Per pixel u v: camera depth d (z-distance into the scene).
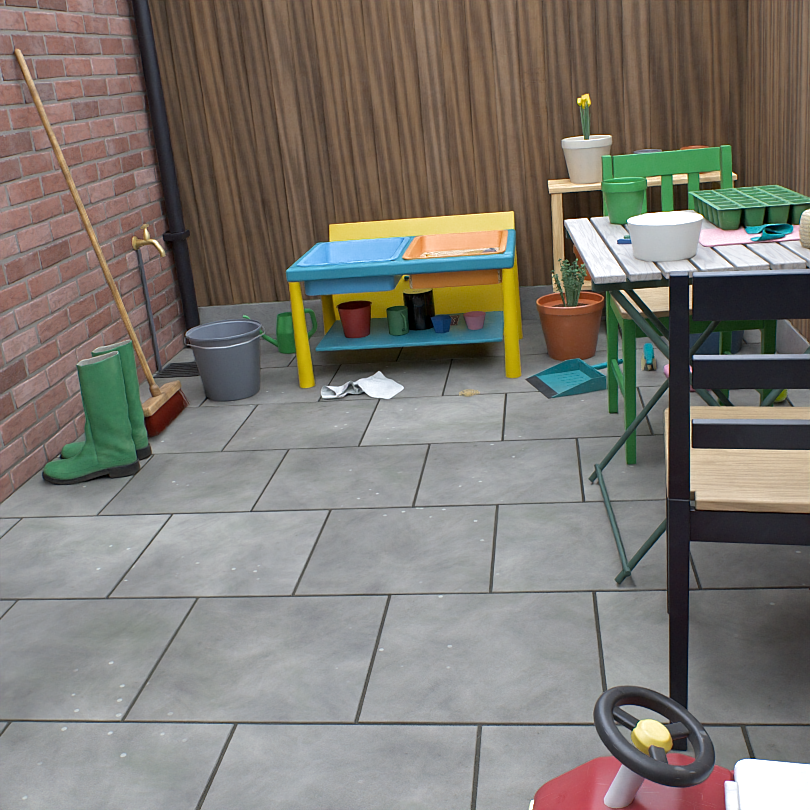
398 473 2.873
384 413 3.381
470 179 4.219
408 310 3.850
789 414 1.824
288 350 4.212
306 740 1.758
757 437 1.456
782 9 3.329
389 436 3.166
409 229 4.277
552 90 4.051
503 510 2.574
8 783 1.717
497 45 4.019
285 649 2.044
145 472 3.062
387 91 4.140
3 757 1.787
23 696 1.966
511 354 3.591
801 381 1.399
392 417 3.335
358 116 4.186
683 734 1.215
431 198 4.261
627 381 2.695
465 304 4.207
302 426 3.333
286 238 4.408
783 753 1.612
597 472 2.635
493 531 2.470
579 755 1.655
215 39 4.158
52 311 3.281
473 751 1.689
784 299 1.350
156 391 3.425
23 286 3.107
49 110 3.320
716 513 1.529
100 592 2.351
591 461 2.826
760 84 3.708
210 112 4.258
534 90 4.062
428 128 4.165
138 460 3.066
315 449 3.118
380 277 3.614
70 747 1.797
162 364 4.205
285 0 4.070
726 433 1.466
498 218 4.222
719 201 2.295
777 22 3.415
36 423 3.152
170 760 1.738
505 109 4.101
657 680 1.828
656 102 4.015
